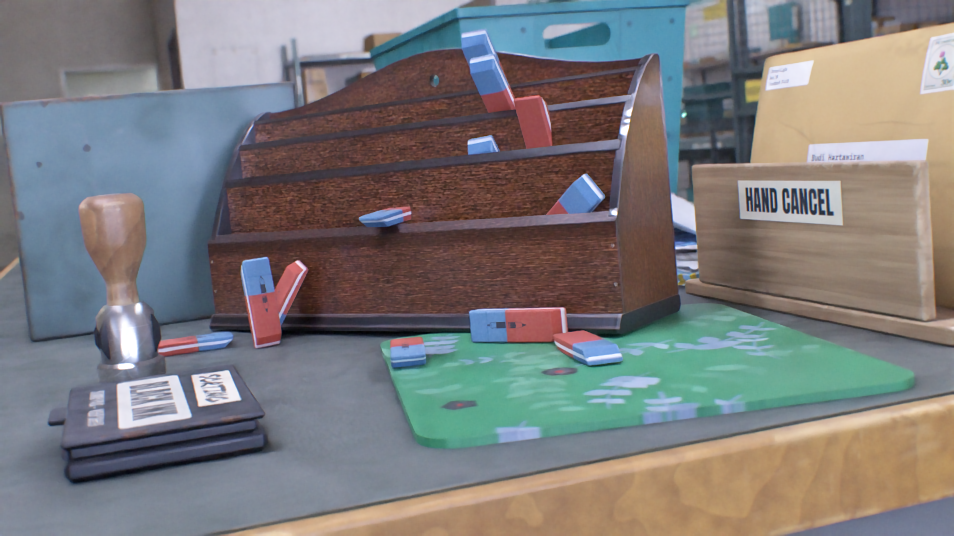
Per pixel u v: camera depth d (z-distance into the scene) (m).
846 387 0.447
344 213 0.735
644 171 0.629
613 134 0.632
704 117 5.849
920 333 0.539
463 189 0.676
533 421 0.439
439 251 0.669
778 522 0.408
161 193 0.837
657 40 1.469
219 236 0.785
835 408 0.433
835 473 0.414
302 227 0.758
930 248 0.533
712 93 5.719
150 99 0.829
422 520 0.364
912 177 0.531
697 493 0.396
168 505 0.387
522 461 0.400
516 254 0.637
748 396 0.448
